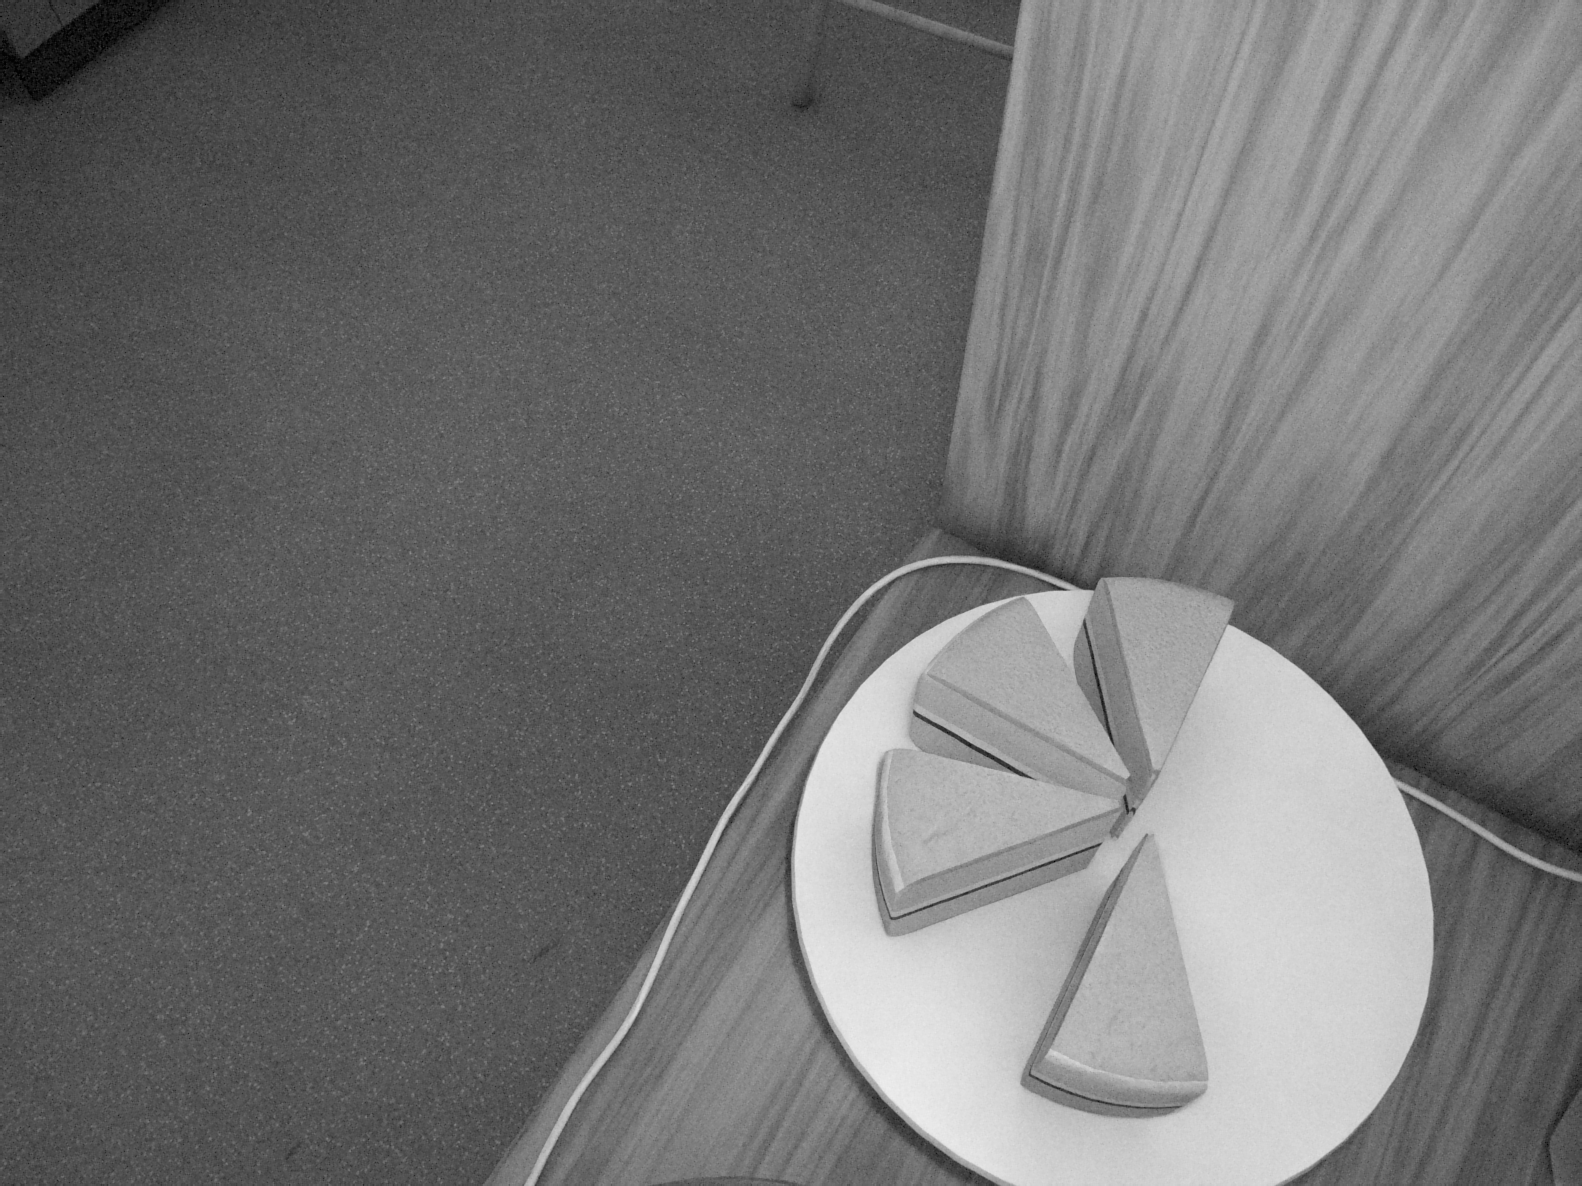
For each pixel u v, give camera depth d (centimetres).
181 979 154.3
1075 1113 52.0
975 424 70.5
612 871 160.5
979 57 232.4
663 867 160.7
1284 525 63.1
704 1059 63.7
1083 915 55.9
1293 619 68.4
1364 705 70.8
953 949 55.3
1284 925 55.6
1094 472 68.1
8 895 159.4
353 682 173.2
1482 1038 63.8
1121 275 56.5
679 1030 64.3
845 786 58.8
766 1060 63.6
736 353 199.8
